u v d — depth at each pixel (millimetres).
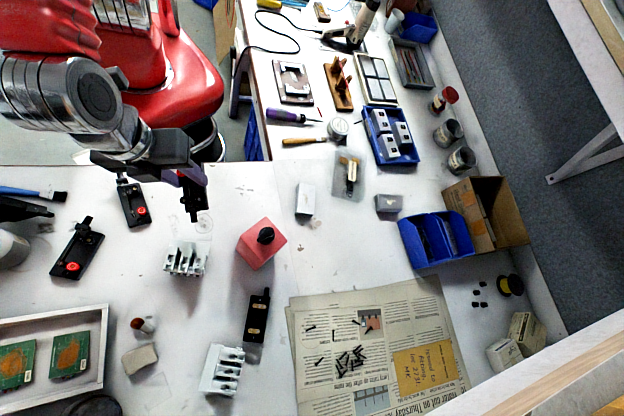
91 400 516
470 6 1146
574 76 873
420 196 1007
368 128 992
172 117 757
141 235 629
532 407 181
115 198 632
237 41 963
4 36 255
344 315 749
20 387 489
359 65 1058
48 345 516
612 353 231
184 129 843
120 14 559
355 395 697
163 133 400
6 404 478
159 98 735
